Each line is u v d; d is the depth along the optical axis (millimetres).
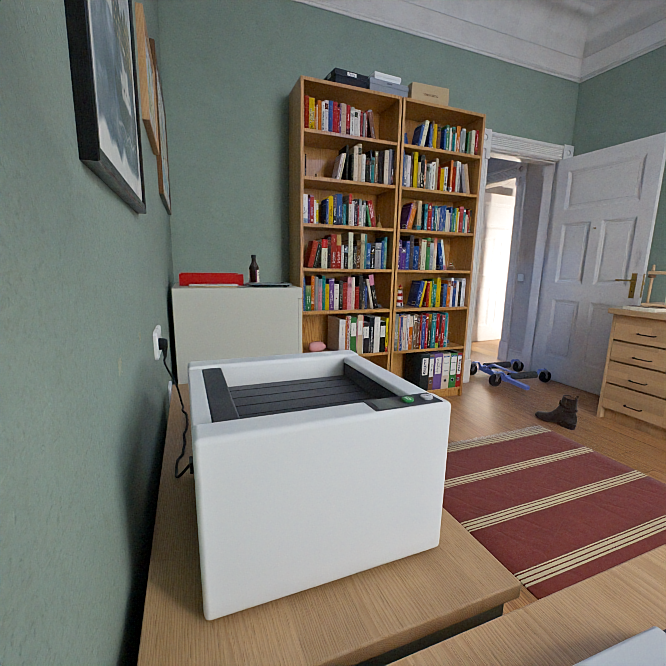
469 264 3169
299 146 2478
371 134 2655
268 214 2787
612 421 2873
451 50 3072
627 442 2526
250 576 461
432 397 543
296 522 472
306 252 2766
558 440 2525
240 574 455
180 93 2434
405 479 528
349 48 2771
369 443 492
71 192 368
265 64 2585
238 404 629
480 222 3486
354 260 2791
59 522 288
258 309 1849
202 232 2644
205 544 430
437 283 3106
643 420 2645
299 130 2459
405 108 2672
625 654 361
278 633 447
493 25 3152
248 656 420
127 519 546
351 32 2754
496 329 5999
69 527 308
